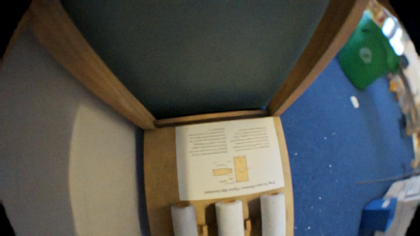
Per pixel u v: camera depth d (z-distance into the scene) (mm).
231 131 553
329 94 827
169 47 313
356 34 535
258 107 730
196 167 515
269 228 359
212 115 593
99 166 325
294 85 363
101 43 232
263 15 230
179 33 275
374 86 891
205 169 512
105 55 274
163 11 208
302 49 321
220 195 481
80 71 184
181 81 464
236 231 354
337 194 602
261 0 191
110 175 371
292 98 416
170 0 185
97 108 339
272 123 557
